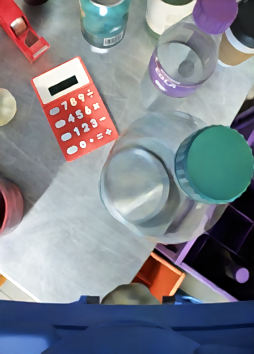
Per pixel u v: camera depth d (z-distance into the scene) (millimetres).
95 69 474
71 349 92
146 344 88
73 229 452
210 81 466
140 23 480
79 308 192
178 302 219
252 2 366
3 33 487
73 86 468
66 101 467
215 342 135
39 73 477
